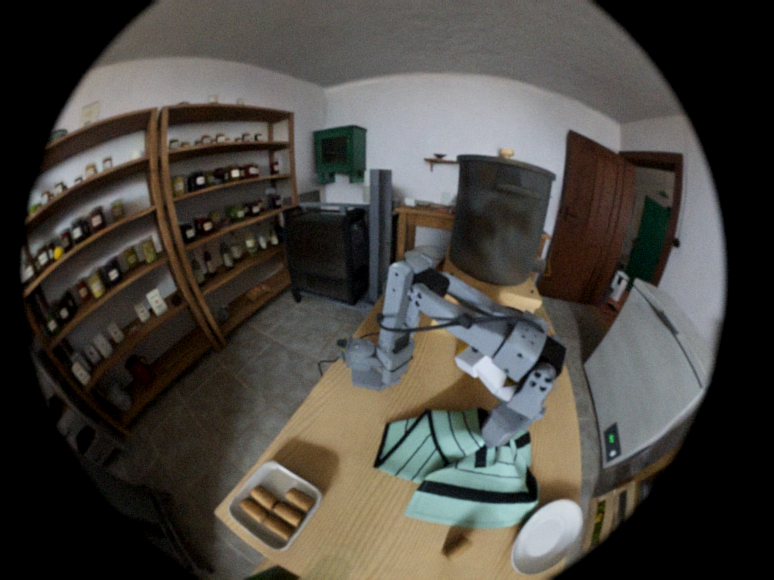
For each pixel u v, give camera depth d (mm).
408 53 1045
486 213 315
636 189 1489
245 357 1212
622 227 1053
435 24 577
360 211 1359
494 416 136
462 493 147
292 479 171
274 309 1724
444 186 2006
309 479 179
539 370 101
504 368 124
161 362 851
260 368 1150
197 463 455
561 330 1351
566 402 232
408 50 993
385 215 1421
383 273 1655
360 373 353
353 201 2530
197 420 692
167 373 797
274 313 1675
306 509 124
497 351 132
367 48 988
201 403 803
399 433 252
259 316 1624
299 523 103
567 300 1720
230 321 1365
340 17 543
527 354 107
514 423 119
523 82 1002
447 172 1919
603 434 376
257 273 1867
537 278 1964
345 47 954
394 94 1671
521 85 1052
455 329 159
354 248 1493
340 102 1917
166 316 802
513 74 943
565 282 1665
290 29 582
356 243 1509
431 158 1792
